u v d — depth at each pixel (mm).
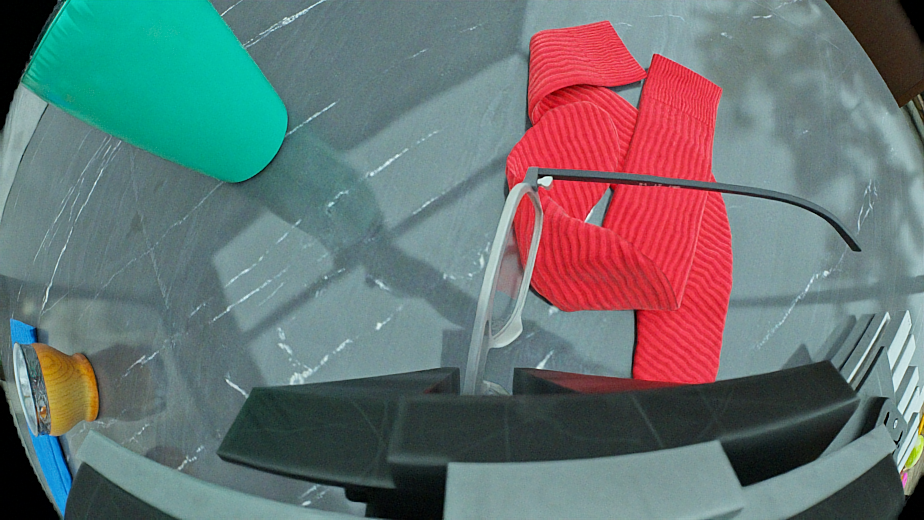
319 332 196
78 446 184
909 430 127
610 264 151
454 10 226
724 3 225
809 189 199
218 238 207
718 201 195
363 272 200
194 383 193
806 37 220
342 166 210
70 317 203
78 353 192
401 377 70
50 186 229
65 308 205
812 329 184
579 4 224
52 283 210
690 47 217
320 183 209
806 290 188
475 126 211
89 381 185
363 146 212
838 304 185
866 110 208
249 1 240
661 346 182
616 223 194
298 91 220
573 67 194
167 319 200
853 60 218
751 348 185
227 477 183
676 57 216
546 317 193
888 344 145
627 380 58
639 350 184
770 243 194
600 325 191
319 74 222
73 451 182
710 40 218
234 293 201
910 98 273
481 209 203
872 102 210
